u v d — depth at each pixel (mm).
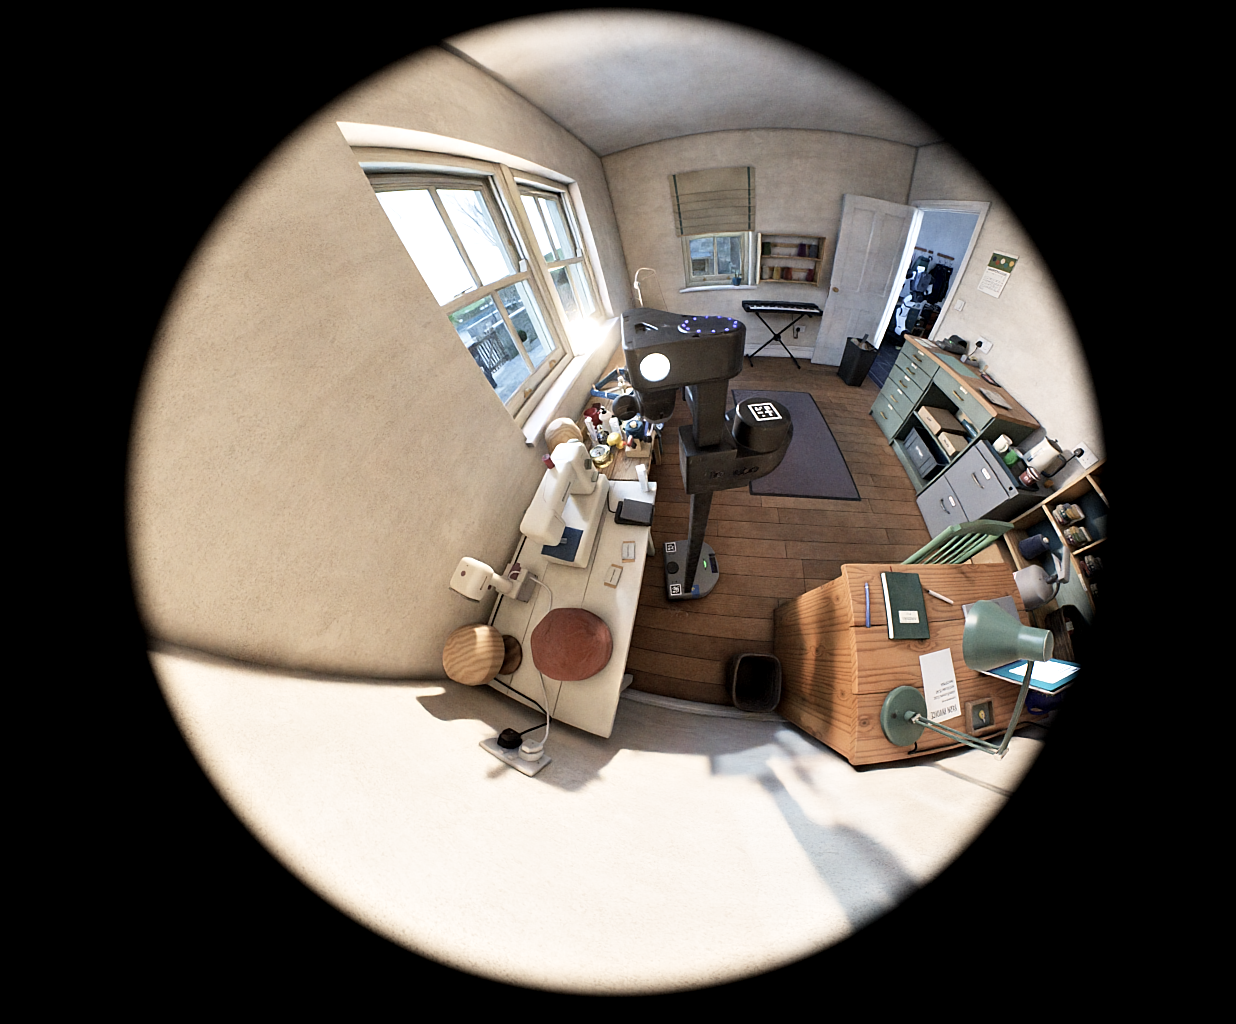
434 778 191
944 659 292
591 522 809
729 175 1070
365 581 391
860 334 1790
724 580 1315
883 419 1477
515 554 901
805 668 676
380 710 273
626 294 2204
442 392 572
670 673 1100
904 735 241
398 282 356
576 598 742
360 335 320
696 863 128
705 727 678
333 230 167
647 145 985
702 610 1252
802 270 1623
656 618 1292
